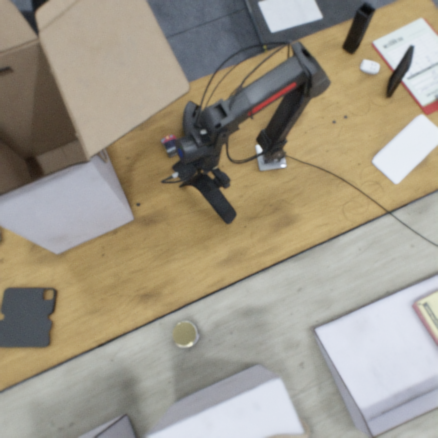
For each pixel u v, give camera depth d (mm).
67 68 838
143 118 760
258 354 1078
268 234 1178
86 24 838
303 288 1130
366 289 1128
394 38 1379
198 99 1318
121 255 1162
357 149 1259
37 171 1239
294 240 1172
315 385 1055
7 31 859
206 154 927
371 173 1234
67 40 849
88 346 1088
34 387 1058
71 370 1070
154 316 1110
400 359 1069
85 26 838
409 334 1088
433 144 1257
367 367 1063
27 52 903
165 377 1063
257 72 1347
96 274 1146
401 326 1094
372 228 1182
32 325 1093
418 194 1213
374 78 1337
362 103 1308
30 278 1144
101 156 977
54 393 1053
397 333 1089
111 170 1146
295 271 1145
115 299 1125
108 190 949
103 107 794
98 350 1084
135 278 1142
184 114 1229
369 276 1139
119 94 786
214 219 1193
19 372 1069
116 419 971
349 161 1247
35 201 845
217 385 969
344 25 1403
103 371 1069
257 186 1224
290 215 1195
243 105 849
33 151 1226
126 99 779
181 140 900
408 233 1176
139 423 1031
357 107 1304
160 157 1256
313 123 1288
